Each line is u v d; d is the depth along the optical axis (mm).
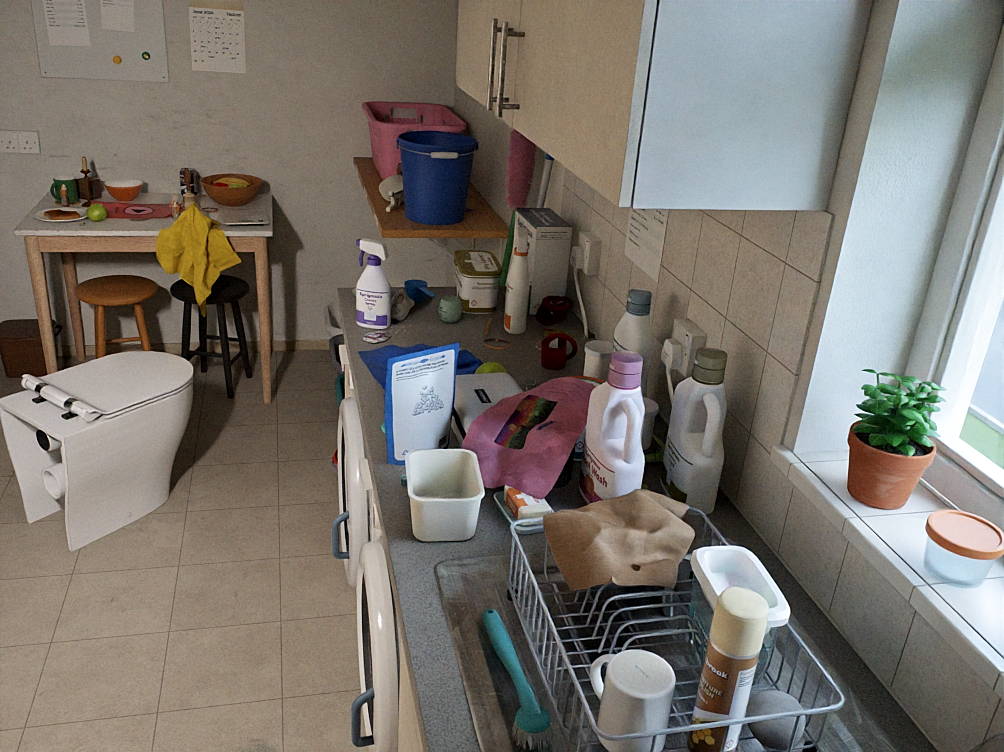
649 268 1907
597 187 1297
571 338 2040
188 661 2393
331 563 2818
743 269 1523
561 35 1434
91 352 4060
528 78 1628
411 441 1600
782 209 1278
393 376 1544
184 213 3347
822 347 1332
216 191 3635
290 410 3726
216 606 2599
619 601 1319
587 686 1158
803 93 1211
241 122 3806
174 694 2285
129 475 2846
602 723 1037
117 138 3722
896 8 1138
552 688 1098
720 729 1000
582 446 1662
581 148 1359
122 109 3680
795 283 1371
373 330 2185
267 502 3101
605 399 1453
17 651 2382
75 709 2219
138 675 2335
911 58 1169
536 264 2303
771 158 1241
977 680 1033
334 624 2565
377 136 3479
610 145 1241
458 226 3049
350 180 4014
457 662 1175
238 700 2283
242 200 3691
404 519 1464
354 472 2126
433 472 1516
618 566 1229
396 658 1627
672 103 1175
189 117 3751
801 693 1096
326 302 4229
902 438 1215
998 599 1099
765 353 1463
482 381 1755
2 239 3785
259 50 3704
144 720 2203
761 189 1257
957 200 1266
